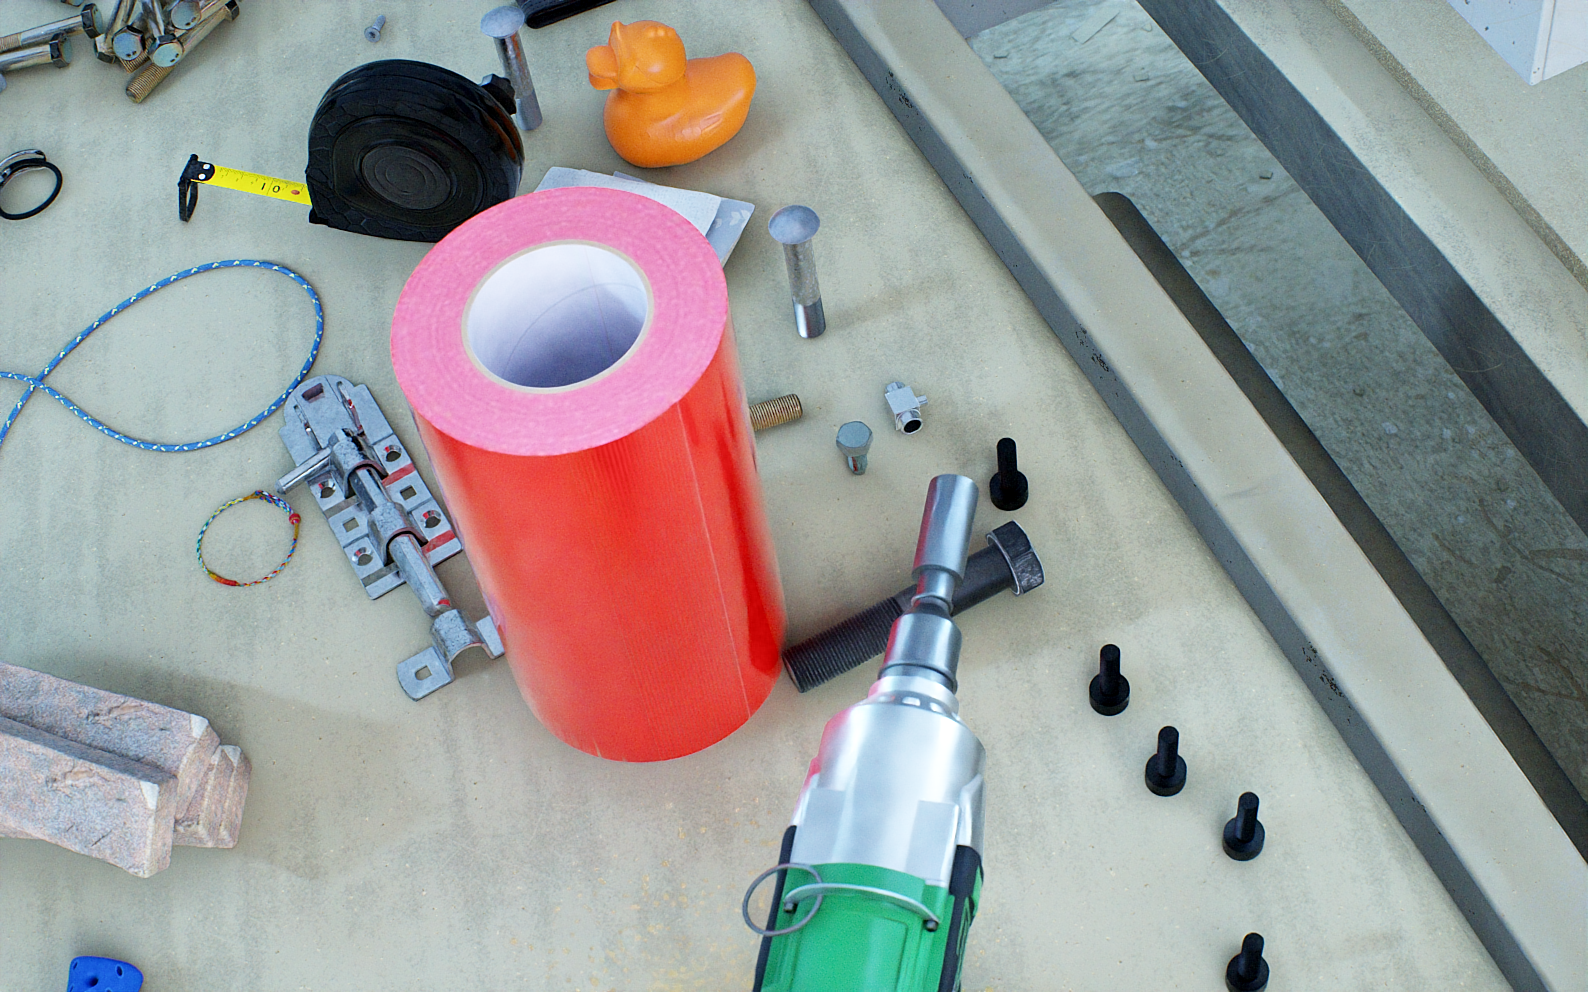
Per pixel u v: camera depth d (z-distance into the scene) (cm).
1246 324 234.0
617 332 98.5
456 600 115.8
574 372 101.1
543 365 99.8
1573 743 200.5
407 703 112.4
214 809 106.2
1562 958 106.9
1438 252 124.5
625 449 88.6
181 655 115.6
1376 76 132.8
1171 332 133.2
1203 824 103.5
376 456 120.7
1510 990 98.3
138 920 106.4
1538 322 120.5
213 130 139.3
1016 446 117.5
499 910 105.0
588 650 100.1
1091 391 121.1
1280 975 98.5
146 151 139.0
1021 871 103.2
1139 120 253.0
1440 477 219.9
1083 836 103.9
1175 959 99.7
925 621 85.0
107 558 120.0
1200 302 174.7
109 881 107.9
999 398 119.5
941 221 127.8
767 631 107.0
